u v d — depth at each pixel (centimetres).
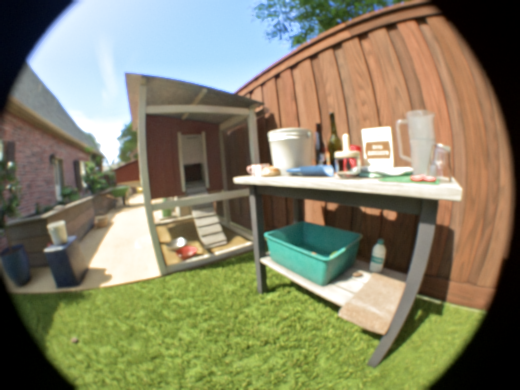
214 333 76.9
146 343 62.8
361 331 63.2
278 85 157.8
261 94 178.6
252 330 77.6
